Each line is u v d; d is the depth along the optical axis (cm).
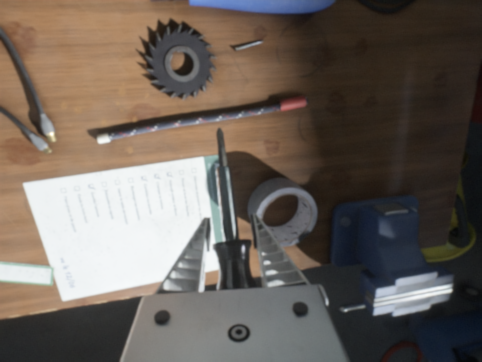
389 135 57.3
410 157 59.6
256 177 54.6
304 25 48.6
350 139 56.0
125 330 164.1
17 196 47.9
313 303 13.1
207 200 54.1
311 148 55.0
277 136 53.1
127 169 49.8
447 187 63.5
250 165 53.8
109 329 162.1
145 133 48.8
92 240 52.2
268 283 17.6
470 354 171.0
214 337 11.8
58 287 53.5
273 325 12.2
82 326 158.5
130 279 55.7
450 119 58.8
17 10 41.0
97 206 50.6
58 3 41.6
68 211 50.0
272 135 52.9
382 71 53.3
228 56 47.8
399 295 52.5
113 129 47.7
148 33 44.7
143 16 44.0
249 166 53.8
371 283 52.4
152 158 50.1
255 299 13.5
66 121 46.1
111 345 165.2
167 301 13.7
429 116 57.7
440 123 58.6
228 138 51.6
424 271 53.0
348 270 181.3
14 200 48.0
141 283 56.4
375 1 49.6
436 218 65.3
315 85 51.8
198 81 47.3
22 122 45.0
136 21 44.0
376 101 54.8
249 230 57.5
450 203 64.9
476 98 85.4
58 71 44.0
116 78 45.7
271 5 42.0
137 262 55.0
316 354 10.9
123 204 51.4
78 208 50.1
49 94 44.6
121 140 48.4
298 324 12.2
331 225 60.7
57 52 43.2
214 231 56.1
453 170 62.5
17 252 50.4
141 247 54.3
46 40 42.6
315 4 42.5
